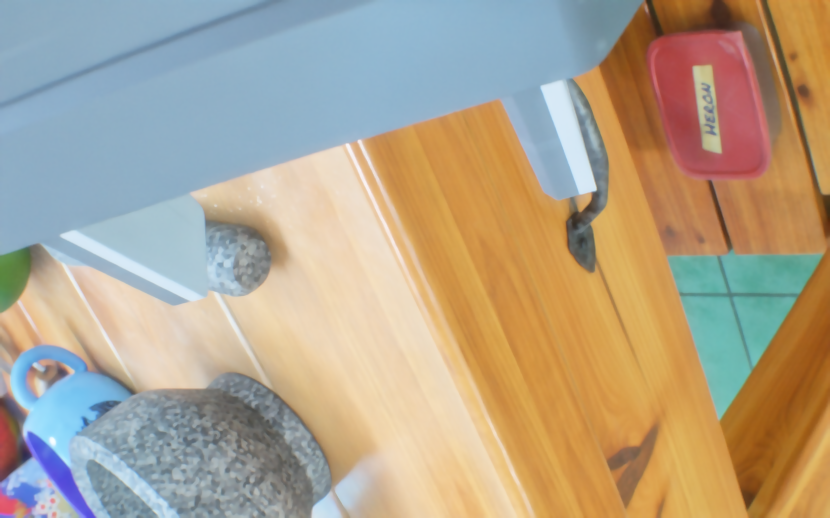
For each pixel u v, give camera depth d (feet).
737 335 4.736
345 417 1.363
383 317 1.158
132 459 1.274
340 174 1.058
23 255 1.752
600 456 1.303
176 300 0.586
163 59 0.304
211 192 1.262
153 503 1.248
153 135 0.335
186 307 1.509
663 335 1.634
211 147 0.348
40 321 2.088
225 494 1.284
